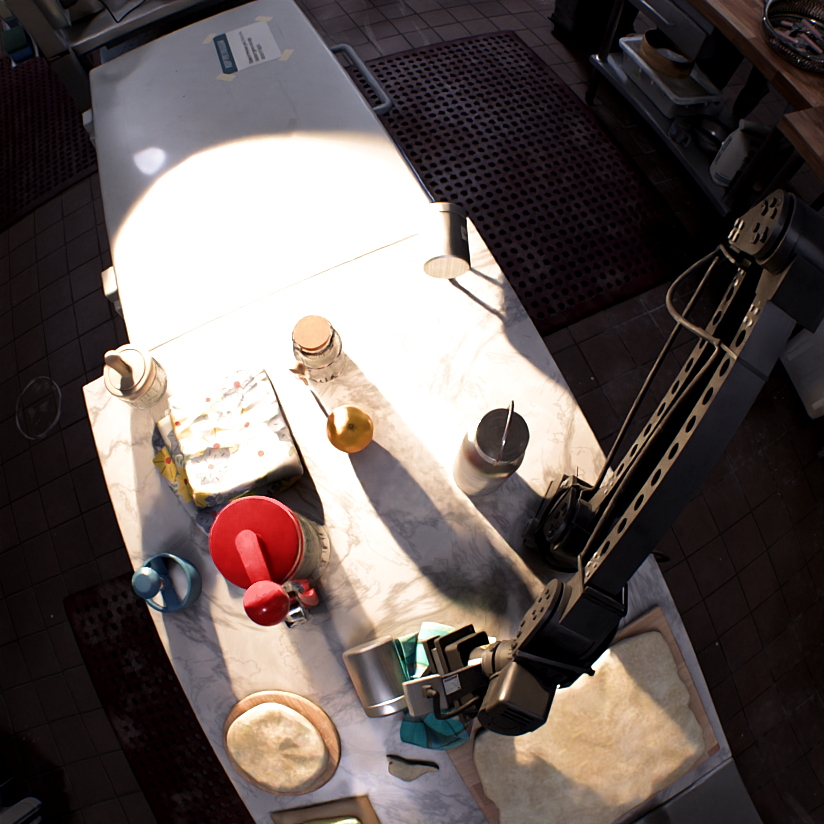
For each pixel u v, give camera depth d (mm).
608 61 1882
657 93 1745
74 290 1876
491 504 768
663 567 1600
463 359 828
